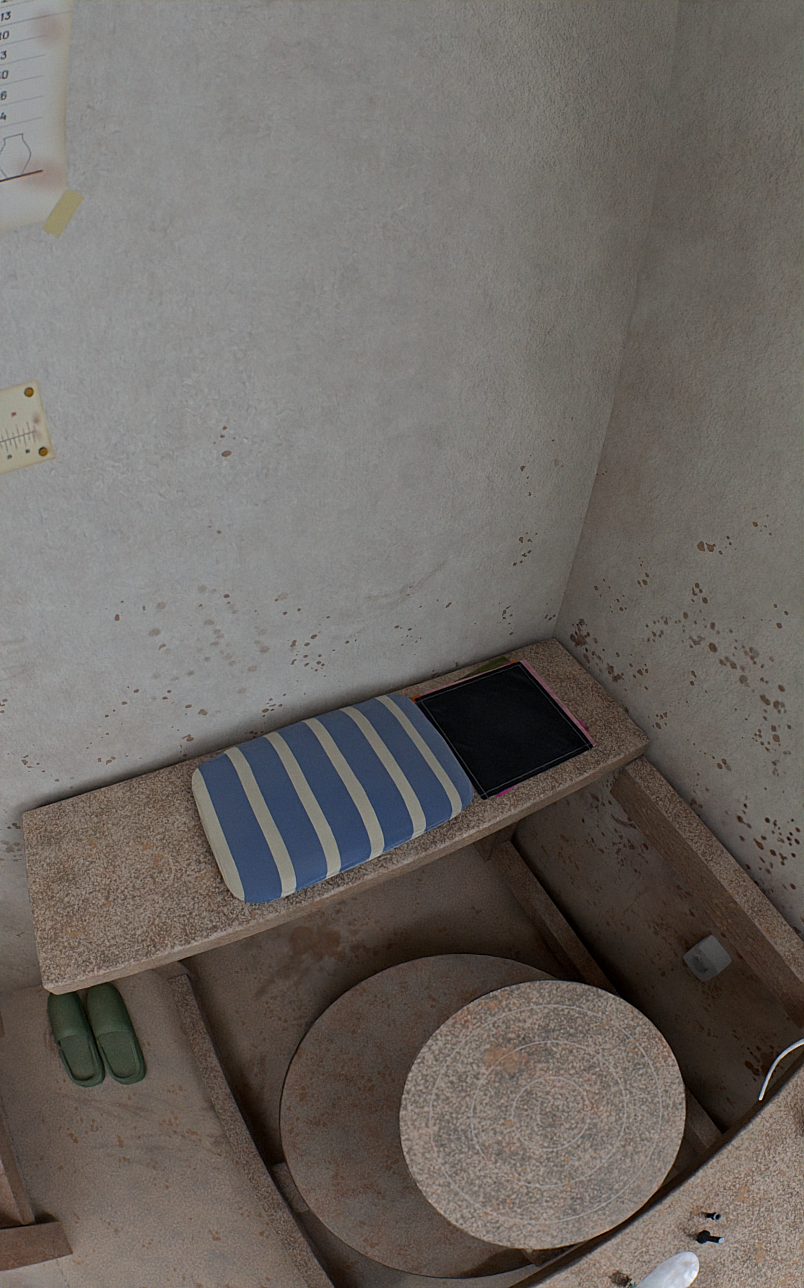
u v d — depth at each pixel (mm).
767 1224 311
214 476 558
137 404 465
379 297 511
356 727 784
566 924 1239
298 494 625
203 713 766
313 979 1177
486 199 477
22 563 495
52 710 625
